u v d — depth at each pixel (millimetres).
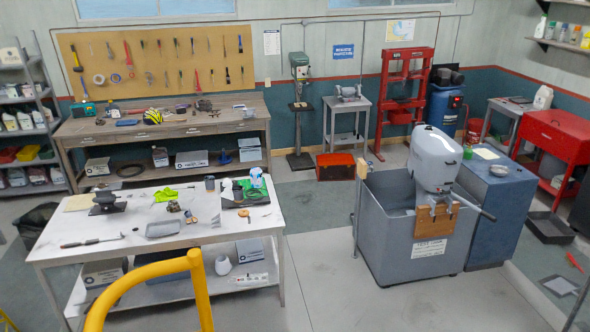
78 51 4315
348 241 3810
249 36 4608
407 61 4857
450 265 3251
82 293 2944
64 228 2687
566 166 4243
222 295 3222
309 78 5033
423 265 3182
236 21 4517
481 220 3105
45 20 4125
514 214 3150
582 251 3620
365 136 5124
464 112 5780
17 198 4627
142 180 4958
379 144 5367
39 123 4275
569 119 4168
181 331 2914
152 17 4336
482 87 5632
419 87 5156
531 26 4792
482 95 5699
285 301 3153
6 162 4362
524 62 4965
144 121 4271
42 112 4128
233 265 3186
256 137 5287
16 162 4390
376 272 3232
